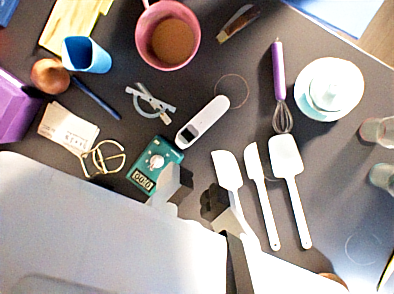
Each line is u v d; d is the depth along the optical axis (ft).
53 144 2.286
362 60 1.947
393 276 2.085
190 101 2.117
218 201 0.553
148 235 0.362
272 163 2.038
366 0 2.204
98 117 2.217
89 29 2.103
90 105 2.213
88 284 0.283
